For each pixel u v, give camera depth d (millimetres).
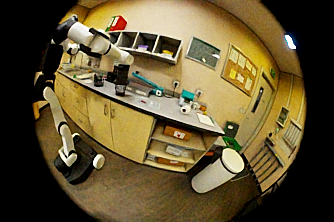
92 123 717
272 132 777
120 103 570
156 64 1022
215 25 737
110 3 504
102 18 668
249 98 1060
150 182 730
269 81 874
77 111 696
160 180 795
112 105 605
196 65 991
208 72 1007
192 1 588
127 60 438
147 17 762
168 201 525
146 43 917
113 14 674
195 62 979
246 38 702
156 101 784
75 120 775
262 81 974
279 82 751
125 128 675
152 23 805
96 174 488
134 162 924
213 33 796
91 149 604
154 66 1032
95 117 676
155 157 1020
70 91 601
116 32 654
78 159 400
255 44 690
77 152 456
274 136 727
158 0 612
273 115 927
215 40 834
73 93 605
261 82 987
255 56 783
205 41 849
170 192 654
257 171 714
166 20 782
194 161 853
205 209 387
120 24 676
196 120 689
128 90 776
